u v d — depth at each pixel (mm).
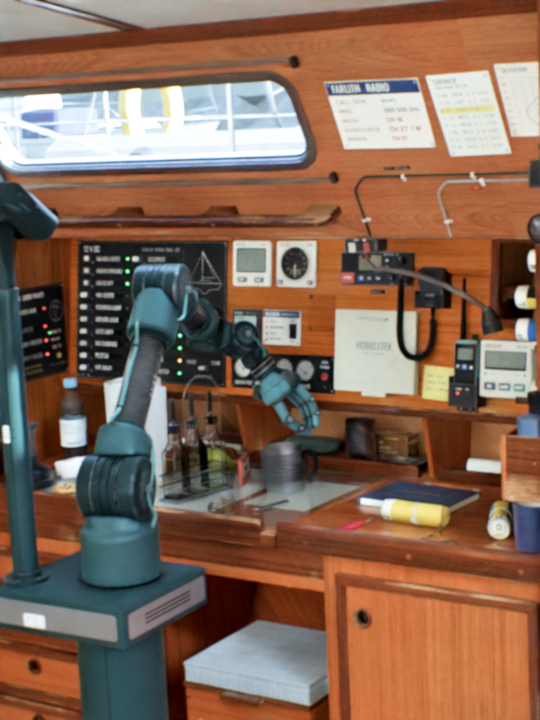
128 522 2786
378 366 3308
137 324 2947
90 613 2715
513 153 2740
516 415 3157
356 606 2918
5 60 3185
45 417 3773
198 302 3262
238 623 3746
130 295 3716
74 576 2887
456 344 3190
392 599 2869
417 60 2698
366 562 2903
